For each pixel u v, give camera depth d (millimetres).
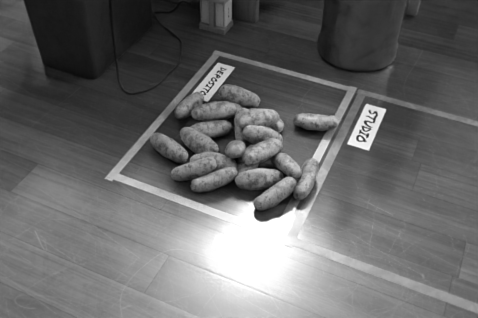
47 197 1175
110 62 1502
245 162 1188
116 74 1486
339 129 1338
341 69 1513
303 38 1620
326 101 1414
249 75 1489
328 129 1317
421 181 1219
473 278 1043
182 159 1230
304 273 1047
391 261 1068
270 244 1094
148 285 1025
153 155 1268
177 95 1424
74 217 1137
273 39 1614
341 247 1091
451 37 1632
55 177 1216
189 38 1614
